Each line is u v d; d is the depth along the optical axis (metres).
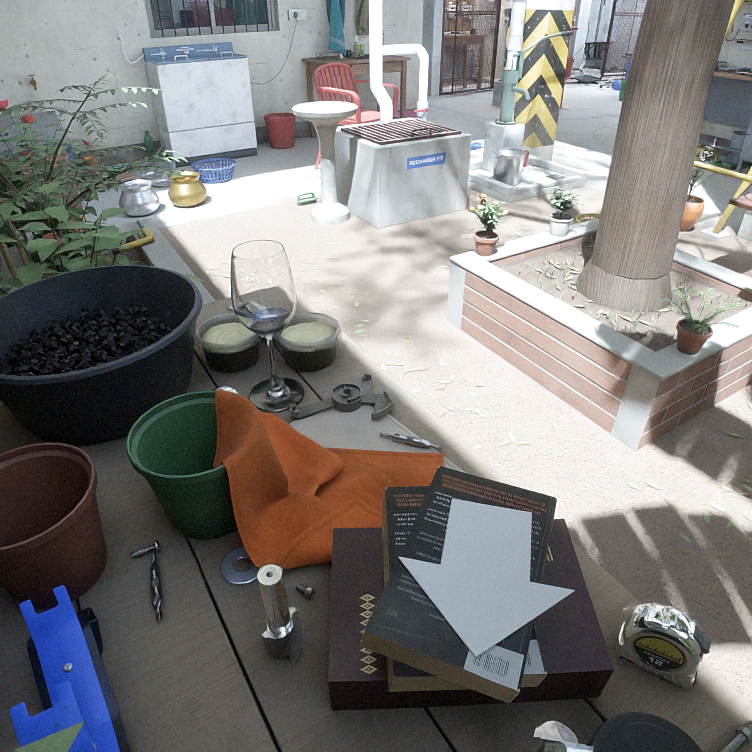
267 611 0.428
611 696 0.439
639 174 1.909
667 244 2.023
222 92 4.721
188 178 4.003
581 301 2.191
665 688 0.443
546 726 0.326
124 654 0.469
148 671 0.457
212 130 4.834
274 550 0.546
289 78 5.402
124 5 4.398
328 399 0.752
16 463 0.523
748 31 4.682
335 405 0.742
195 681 0.451
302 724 0.424
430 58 7.738
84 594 0.516
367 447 0.685
